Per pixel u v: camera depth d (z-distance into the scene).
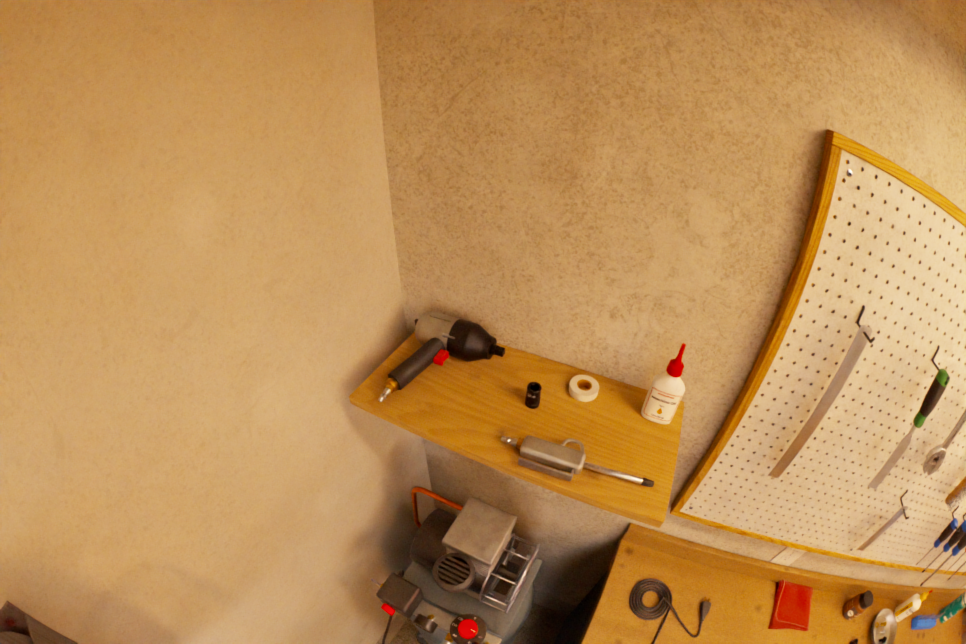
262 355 0.539
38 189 0.192
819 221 0.323
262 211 0.468
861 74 0.193
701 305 0.511
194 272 0.402
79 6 0.133
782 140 0.322
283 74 0.408
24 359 0.216
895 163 0.219
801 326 0.407
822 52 0.217
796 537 0.575
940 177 0.165
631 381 0.653
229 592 0.544
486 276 0.692
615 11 0.343
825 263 0.345
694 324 0.533
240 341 0.496
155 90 0.270
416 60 0.513
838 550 0.513
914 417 0.280
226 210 0.417
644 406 0.583
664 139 0.415
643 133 0.426
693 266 0.488
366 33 0.494
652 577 0.794
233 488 0.533
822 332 0.388
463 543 0.696
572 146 0.488
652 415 0.575
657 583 0.773
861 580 0.509
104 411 0.320
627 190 0.483
